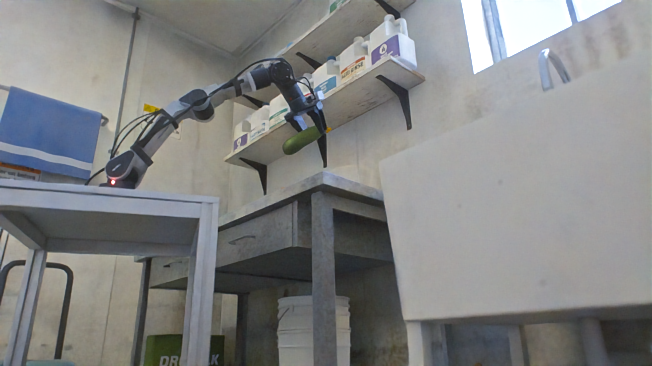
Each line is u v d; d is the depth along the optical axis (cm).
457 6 168.2
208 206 99.2
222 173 273.9
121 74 246.4
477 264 74.2
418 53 178.2
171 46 274.3
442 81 165.6
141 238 128.5
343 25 198.4
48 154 200.4
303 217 120.3
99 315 205.7
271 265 146.1
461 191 78.8
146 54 260.8
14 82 208.5
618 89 62.6
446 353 135.1
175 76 270.2
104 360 202.0
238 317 221.6
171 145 255.3
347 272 163.4
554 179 67.2
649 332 102.5
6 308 183.0
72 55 230.7
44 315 191.2
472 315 73.6
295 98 130.4
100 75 238.0
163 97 260.5
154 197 95.2
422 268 82.3
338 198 117.7
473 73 155.8
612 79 63.4
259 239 129.8
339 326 137.1
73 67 229.3
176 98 266.3
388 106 184.4
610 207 60.9
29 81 213.1
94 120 218.1
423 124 167.9
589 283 61.3
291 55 217.9
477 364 117.4
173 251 134.3
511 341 109.0
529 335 122.3
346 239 129.5
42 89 216.1
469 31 163.2
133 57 254.4
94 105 231.3
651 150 58.5
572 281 63.0
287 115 137.5
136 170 121.7
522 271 68.5
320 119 131.5
